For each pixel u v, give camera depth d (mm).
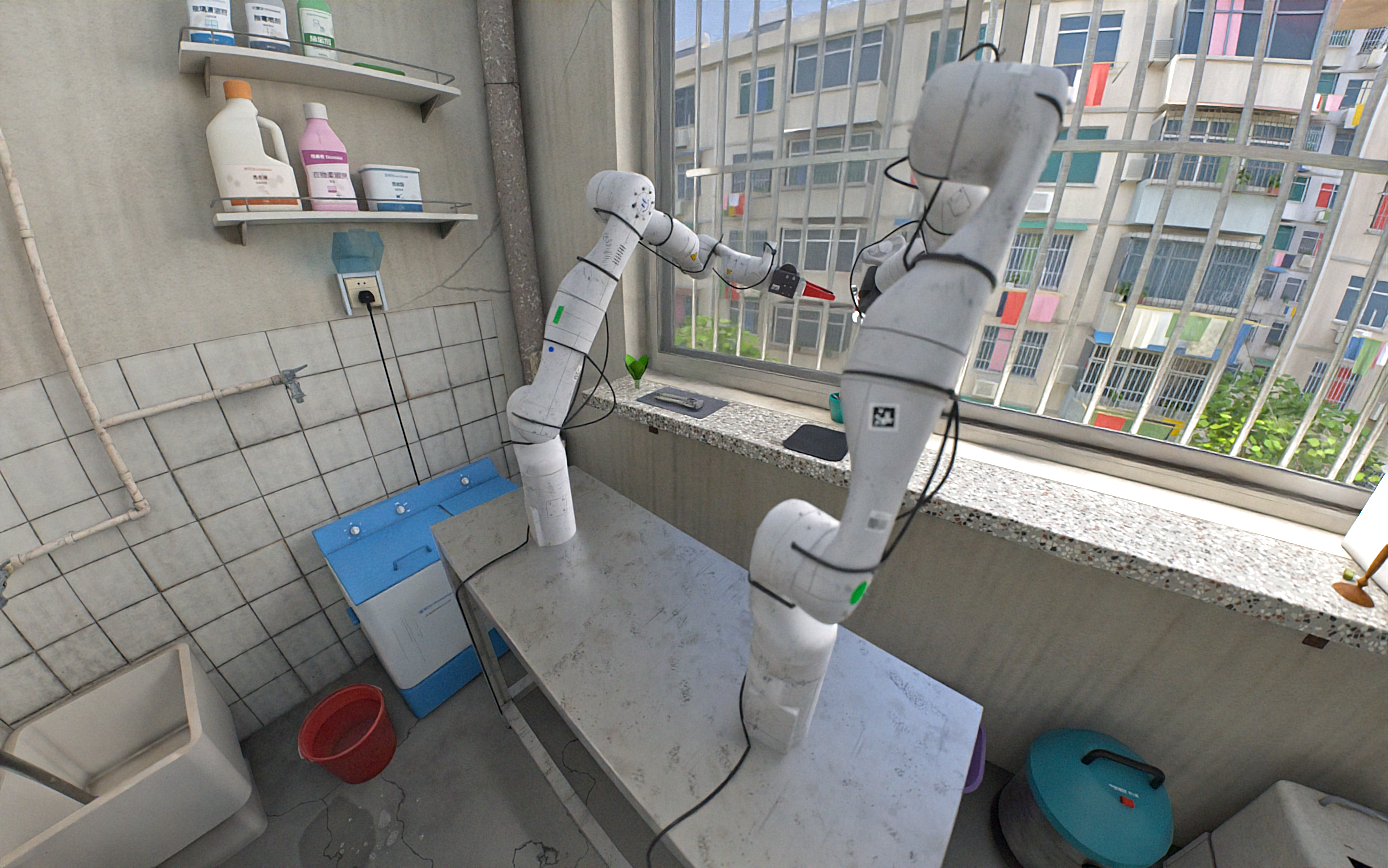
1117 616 775
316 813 916
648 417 1122
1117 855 618
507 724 1154
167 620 872
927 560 999
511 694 1150
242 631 1025
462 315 1371
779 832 392
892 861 363
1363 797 535
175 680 877
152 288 746
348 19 889
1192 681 713
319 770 1015
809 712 450
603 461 1698
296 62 747
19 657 600
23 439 595
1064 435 851
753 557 397
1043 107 255
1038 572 848
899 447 316
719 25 954
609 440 1623
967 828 926
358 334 1128
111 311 694
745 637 620
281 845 833
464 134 1215
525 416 676
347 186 934
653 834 944
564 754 1117
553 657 584
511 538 831
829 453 884
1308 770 592
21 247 534
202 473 896
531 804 995
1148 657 756
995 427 942
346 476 1188
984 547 904
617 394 1244
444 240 1258
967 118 281
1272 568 514
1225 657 665
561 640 611
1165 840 610
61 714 657
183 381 831
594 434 1671
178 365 817
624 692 537
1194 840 700
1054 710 914
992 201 283
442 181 1203
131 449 771
